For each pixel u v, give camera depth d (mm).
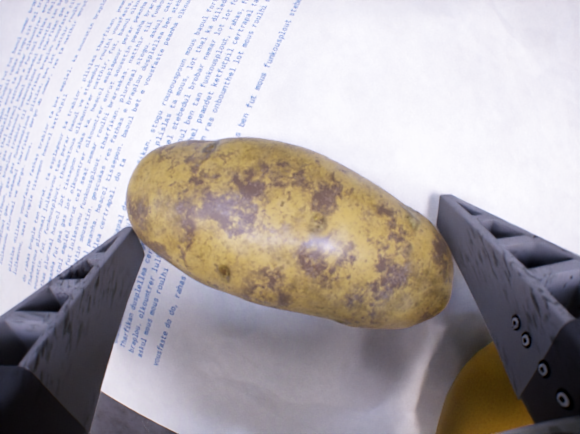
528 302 58
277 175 87
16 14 129
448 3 112
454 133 113
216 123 120
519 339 61
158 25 122
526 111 110
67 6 126
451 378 114
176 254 92
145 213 92
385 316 87
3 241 130
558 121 109
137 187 95
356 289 83
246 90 119
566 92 108
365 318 87
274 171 88
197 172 88
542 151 110
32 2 128
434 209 114
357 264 82
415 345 115
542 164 110
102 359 76
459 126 113
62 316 64
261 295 89
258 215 85
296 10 117
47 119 127
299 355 119
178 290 122
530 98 110
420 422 115
